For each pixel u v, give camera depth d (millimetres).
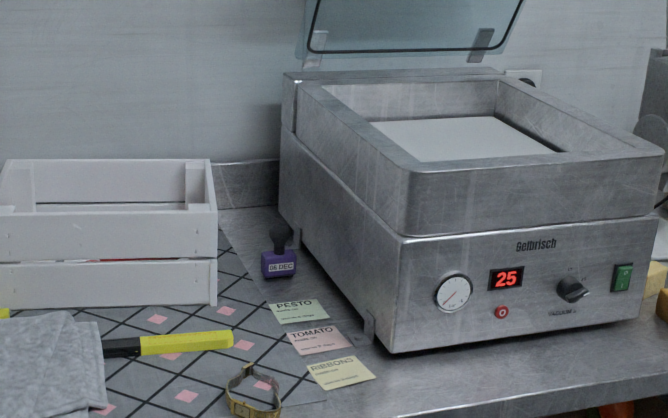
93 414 1065
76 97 1519
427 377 1184
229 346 1219
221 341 1211
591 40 1831
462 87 1565
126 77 1535
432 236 1157
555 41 1802
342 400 1124
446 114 1574
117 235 1260
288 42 1611
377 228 1206
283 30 1599
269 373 1168
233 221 1625
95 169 1443
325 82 1492
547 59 1811
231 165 1643
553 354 1257
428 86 1542
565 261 1243
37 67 1479
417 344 1208
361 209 1254
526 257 1217
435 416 1119
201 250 1290
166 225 1267
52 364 1114
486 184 1150
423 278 1171
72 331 1182
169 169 1464
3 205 1333
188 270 1299
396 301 1172
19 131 1507
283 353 1215
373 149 1197
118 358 1181
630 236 1268
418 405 1124
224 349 1216
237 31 1571
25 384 1052
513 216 1184
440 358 1230
